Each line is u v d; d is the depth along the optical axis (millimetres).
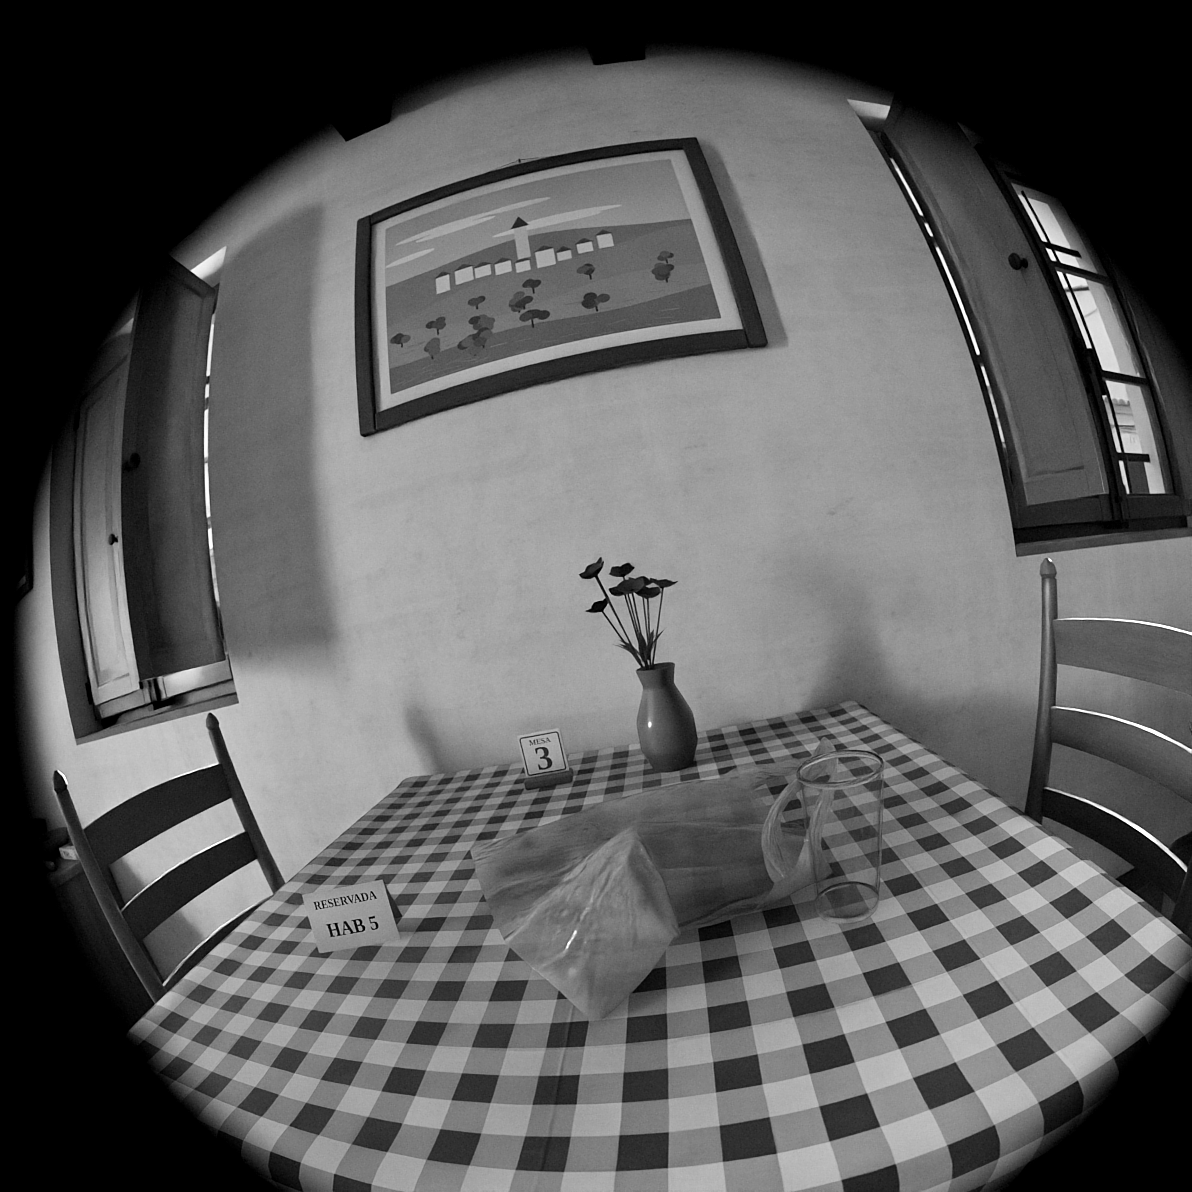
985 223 646
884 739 706
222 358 864
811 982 308
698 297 837
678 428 892
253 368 872
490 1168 188
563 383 882
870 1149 166
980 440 869
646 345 845
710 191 783
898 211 789
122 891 1109
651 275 831
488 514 920
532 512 919
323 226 814
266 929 444
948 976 270
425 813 765
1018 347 749
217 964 366
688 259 823
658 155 778
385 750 989
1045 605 654
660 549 925
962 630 927
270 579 941
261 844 795
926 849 424
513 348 859
